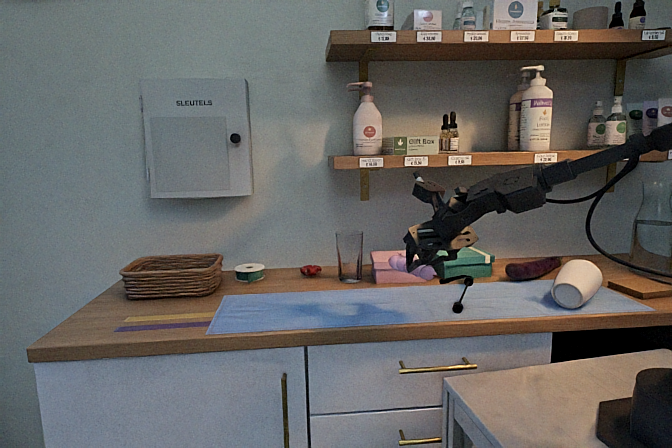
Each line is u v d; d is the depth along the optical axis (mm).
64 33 1095
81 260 1196
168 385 815
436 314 874
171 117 1087
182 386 818
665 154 1072
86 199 1169
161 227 1199
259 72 1150
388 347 839
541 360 872
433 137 1029
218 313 906
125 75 1124
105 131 1144
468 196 694
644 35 1015
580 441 600
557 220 1294
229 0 1114
